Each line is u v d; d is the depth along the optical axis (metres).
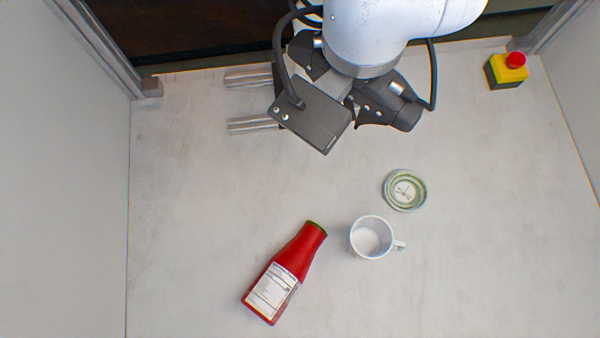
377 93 0.365
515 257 0.773
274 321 0.673
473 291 0.752
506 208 0.807
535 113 0.880
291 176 0.834
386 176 0.832
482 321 0.734
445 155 0.848
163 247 0.785
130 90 0.866
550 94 0.897
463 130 0.867
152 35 1.621
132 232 0.795
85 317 0.604
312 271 0.767
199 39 1.690
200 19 1.573
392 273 0.764
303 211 0.808
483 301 0.746
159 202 0.816
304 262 0.711
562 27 0.833
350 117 0.341
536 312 0.738
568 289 0.752
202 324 0.735
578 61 0.817
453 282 0.758
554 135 0.862
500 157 0.845
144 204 0.815
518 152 0.849
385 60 0.313
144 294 0.754
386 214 0.804
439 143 0.857
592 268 0.765
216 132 0.870
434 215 0.803
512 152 0.849
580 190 0.819
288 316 0.739
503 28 1.950
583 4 0.769
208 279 0.763
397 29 0.275
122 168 0.808
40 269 0.511
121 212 0.777
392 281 0.759
